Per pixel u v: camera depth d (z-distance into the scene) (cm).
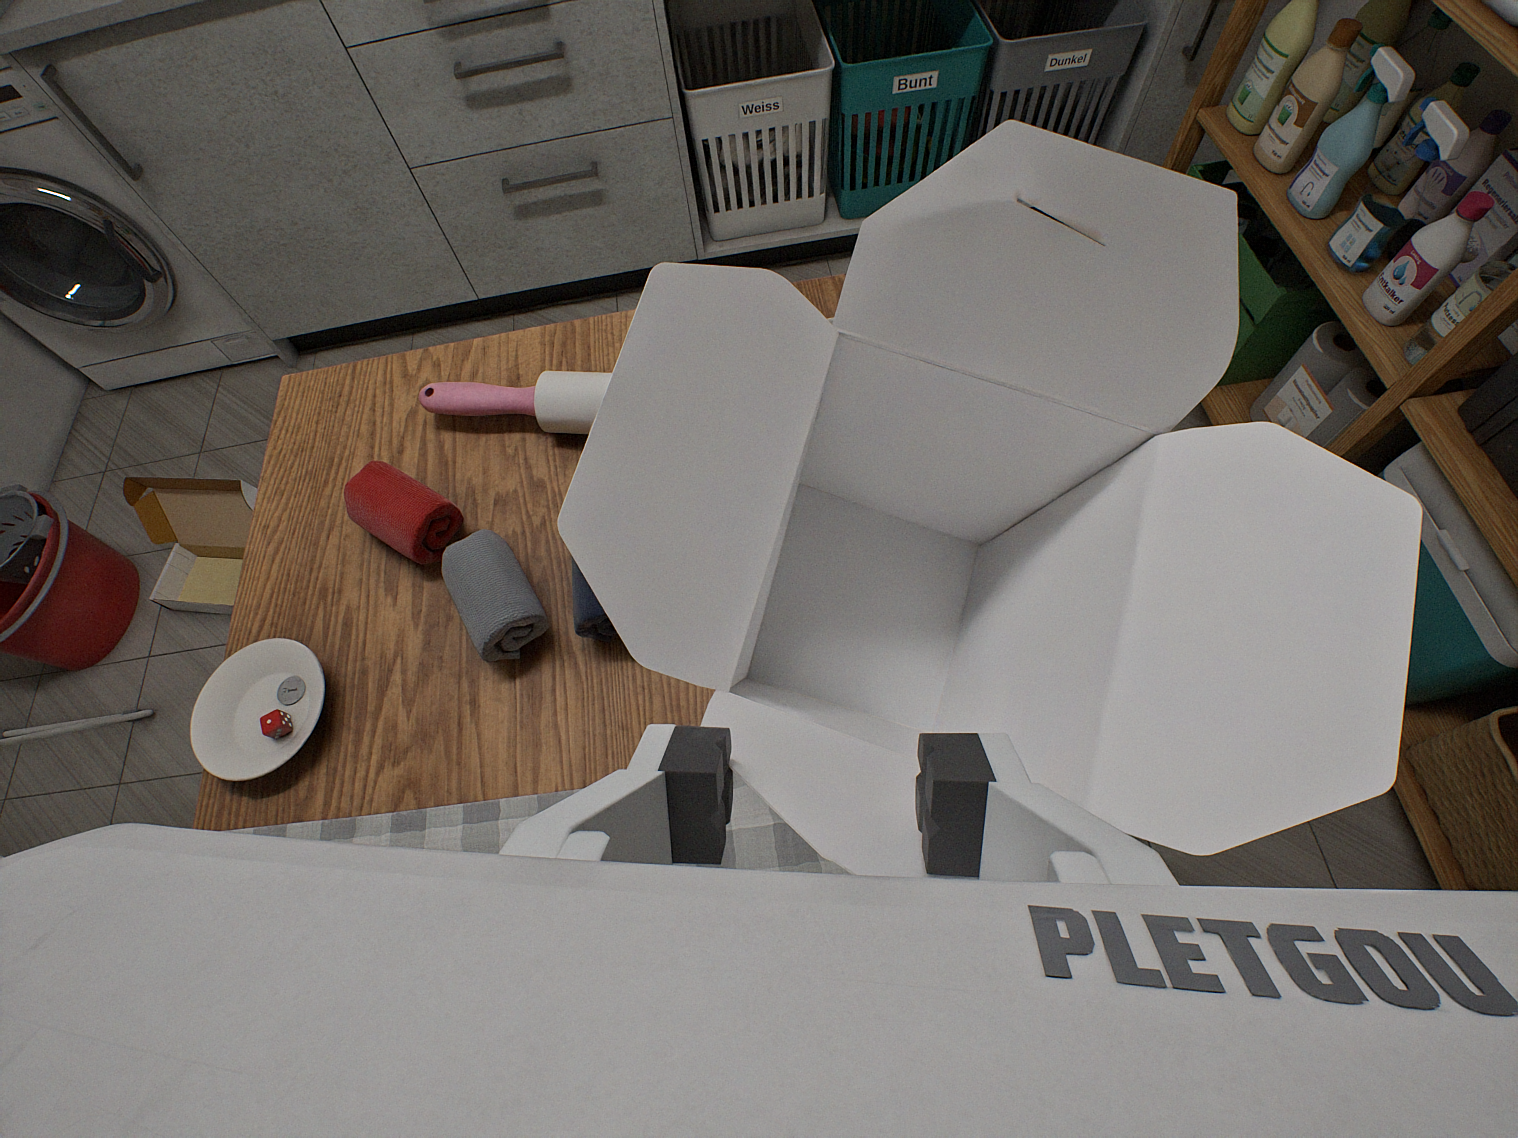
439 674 53.1
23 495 148.6
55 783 149.1
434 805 48.9
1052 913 6.6
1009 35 187.2
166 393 198.2
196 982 6.2
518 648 51.7
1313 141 128.9
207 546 165.0
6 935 6.6
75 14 114.3
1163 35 143.9
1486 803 100.9
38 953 6.5
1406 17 113.8
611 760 49.1
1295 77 115.6
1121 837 8.8
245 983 6.1
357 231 162.3
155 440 190.5
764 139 158.3
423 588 56.5
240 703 52.8
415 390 65.9
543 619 50.8
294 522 60.7
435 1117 5.0
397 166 150.0
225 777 48.6
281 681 53.3
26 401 183.8
